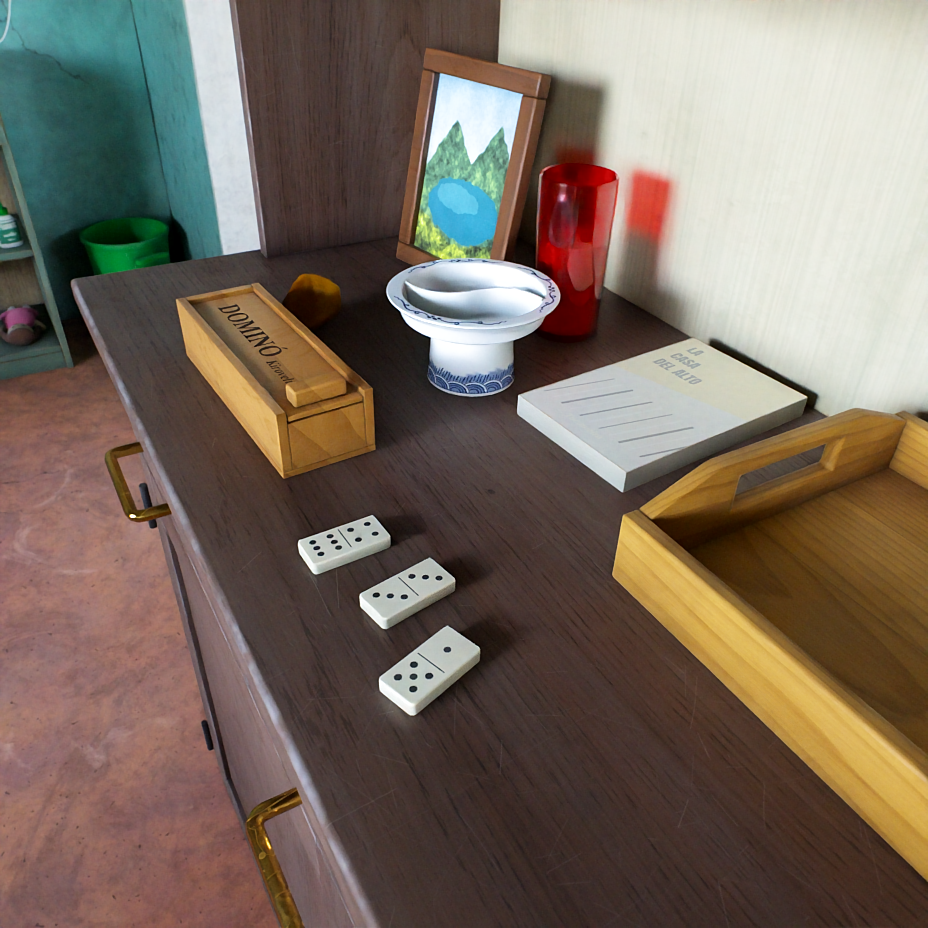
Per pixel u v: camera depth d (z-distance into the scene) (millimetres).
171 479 514
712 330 674
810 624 413
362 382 524
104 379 2310
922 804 306
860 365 562
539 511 497
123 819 1235
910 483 516
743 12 565
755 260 615
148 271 784
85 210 2477
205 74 1872
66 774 1295
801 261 580
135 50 2325
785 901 308
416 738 363
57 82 2271
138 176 2500
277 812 439
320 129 778
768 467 542
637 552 423
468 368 595
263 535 473
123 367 630
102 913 1123
